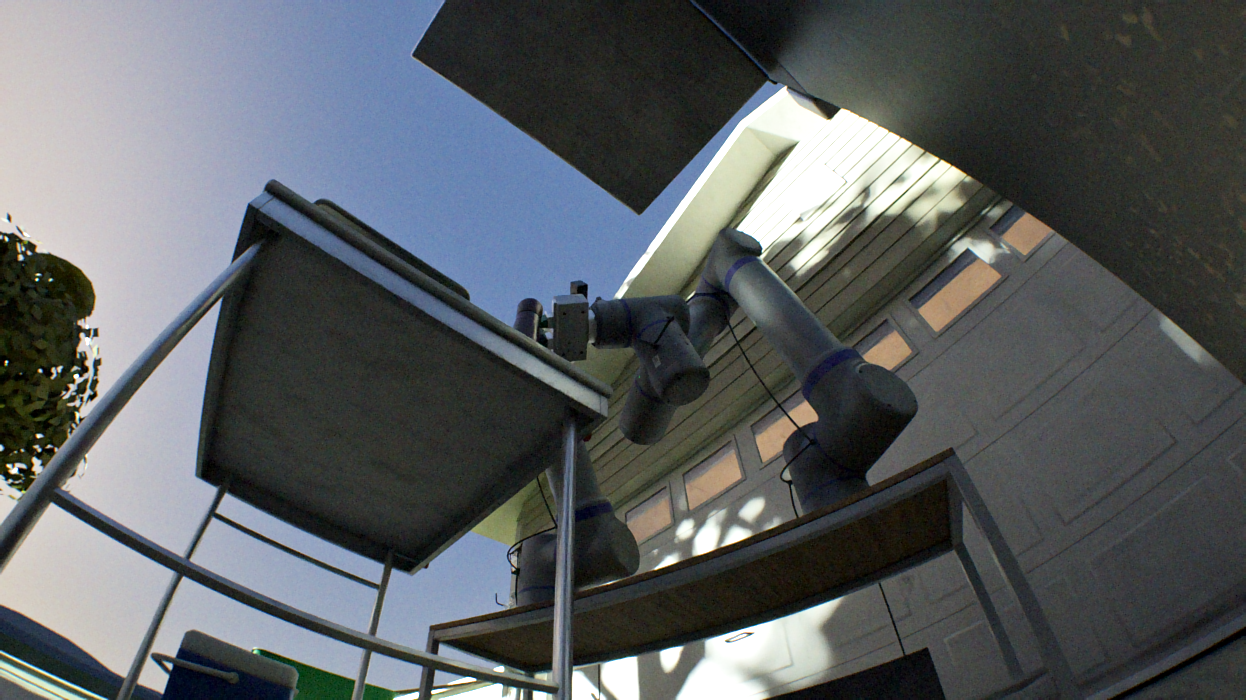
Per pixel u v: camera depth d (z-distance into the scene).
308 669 1.913
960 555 0.841
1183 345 1.050
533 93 0.610
